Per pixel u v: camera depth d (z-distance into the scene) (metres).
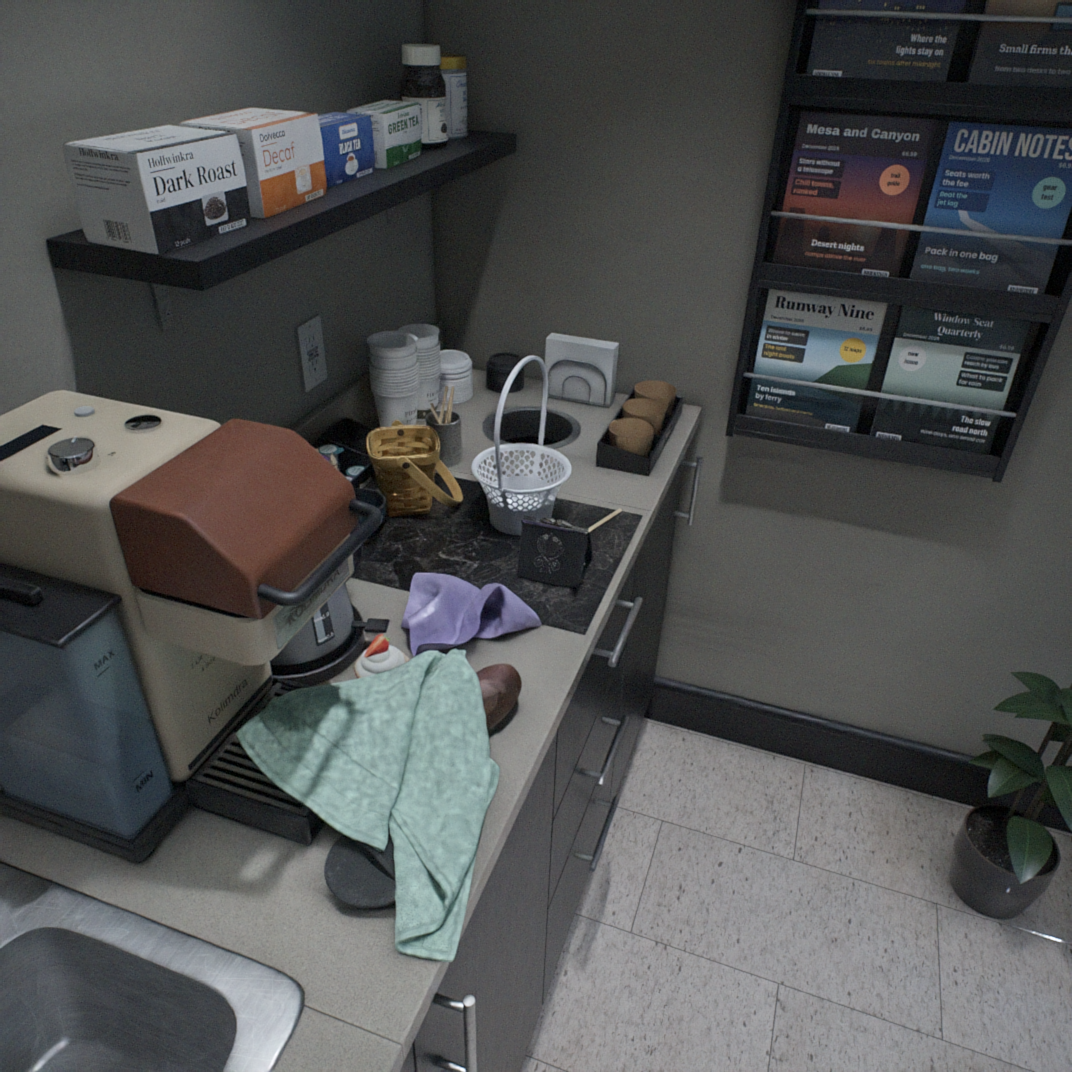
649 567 1.719
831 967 1.765
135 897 0.843
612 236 1.712
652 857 1.971
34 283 0.954
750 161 1.559
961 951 1.802
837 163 1.480
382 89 1.538
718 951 1.786
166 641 0.784
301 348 1.454
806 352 1.655
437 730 0.940
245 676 0.973
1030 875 1.638
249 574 0.707
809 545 1.917
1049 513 1.703
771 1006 1.695
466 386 1.806
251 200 1.047
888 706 2.067
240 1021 0.744
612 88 1.574
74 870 0.866
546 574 1.278
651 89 1.554
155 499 0.711
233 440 0.802
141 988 0.815
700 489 1.937
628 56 1.539
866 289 1.524
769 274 1.567
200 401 1.250
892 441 1.648
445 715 0.947
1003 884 1.784
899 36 1.346
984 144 1.407
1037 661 1.876
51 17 0.910
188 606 0.751
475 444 1.656
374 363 1.552
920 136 1.428
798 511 1.883
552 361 1.805
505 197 1.744
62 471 0.745
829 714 2.139
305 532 0.770
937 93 1.345
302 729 0.938
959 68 1.376
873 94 1.373
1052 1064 1.622
